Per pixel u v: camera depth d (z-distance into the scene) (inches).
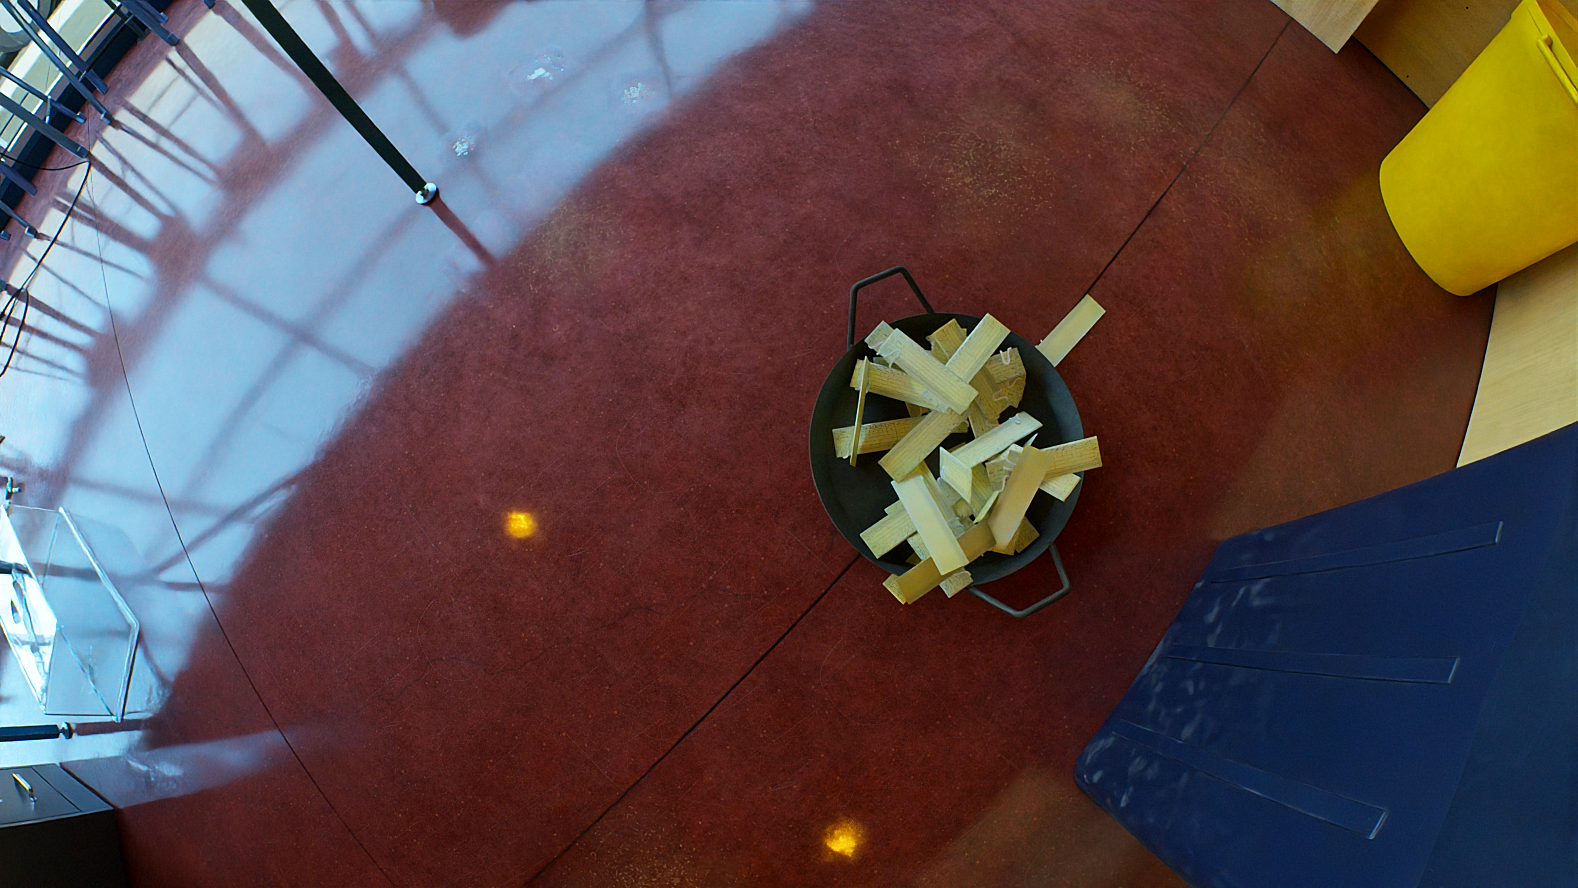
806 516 34.83
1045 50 42.54
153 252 42.68
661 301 38.13
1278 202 39.02
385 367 37.94
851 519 34.62
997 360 35.11
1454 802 8.57
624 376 37.07
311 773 31.51
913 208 39.14
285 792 31.10
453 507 35.54
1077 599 33.18
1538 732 7.21
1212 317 36.88
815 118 41.13
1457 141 28.57
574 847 30.66
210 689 32.77
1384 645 15.21
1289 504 33.79
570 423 36.51
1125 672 32.06
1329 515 23.55
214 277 41.03
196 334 39.77
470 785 31.55
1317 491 33.87
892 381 35.32
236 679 32.99
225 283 40.75
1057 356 36.39
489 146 41.90
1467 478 15.04
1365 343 36.16
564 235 39.59
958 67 42.09
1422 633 13.69
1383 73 43.27
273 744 31.92
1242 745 19.20
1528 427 26.55
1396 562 17.00
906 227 38.81
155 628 33.84
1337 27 41.25
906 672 32.67
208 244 42.05
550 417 36.64
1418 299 36.94
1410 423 34.59
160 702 32.38
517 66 43.91
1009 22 43.34
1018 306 37.34
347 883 29.63
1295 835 13.40
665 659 33.21
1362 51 43.96
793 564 34.24
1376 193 39.37
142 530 35.81
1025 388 35.90
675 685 32.87
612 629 33.66
